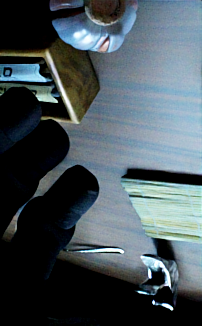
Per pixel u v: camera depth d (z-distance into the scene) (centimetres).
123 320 70.4
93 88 32.0
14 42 27.7
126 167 40.8
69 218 12.9
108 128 37.0
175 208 41.1
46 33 27.3
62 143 12.4
